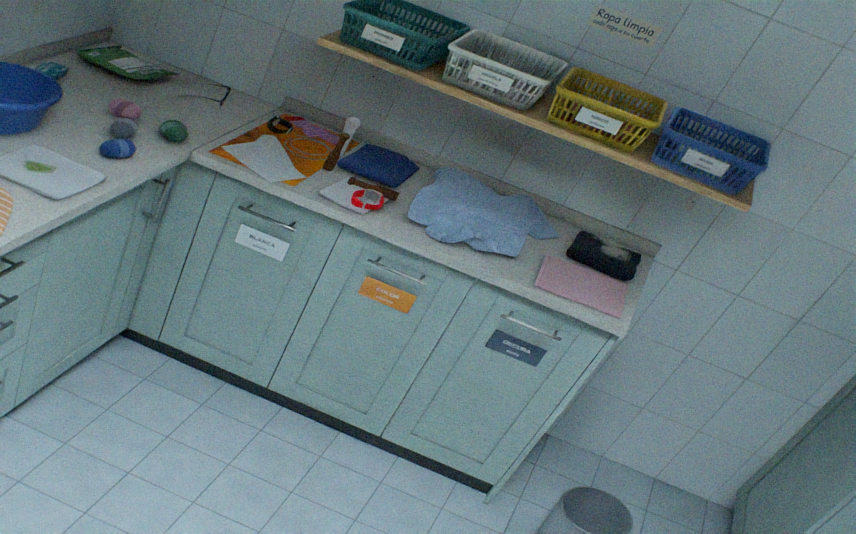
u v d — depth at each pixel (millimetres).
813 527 2504
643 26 2546
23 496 2434
